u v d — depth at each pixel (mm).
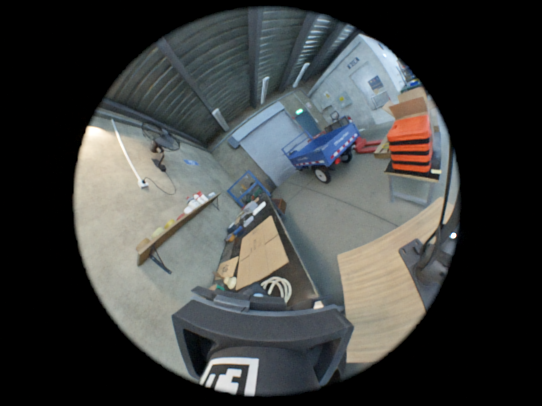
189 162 1692
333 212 1343
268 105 3423
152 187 667
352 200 1200
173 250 562
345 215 1140
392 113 345
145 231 427
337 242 972
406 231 130
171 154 1250
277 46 934
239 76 1578
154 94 605
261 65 1484
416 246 81
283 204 2539
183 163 1473
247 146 3929
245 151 4009
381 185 906
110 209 214
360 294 138
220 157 3935
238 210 2332
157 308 196
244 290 110
